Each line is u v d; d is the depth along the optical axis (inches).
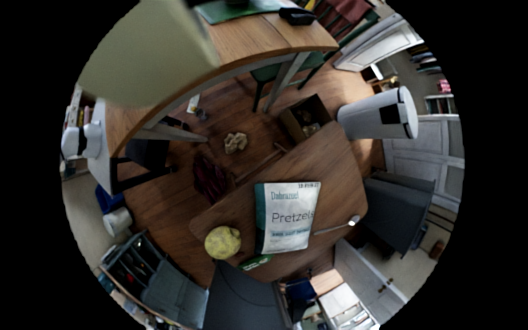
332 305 40.32
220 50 5.67
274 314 10.71
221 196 36.21
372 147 42.08
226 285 19.66
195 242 37.07
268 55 6.62
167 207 34.20
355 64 29.82
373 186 28.73
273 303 13.80
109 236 16.36
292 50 6.64
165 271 26.84
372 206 28.09
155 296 12.08
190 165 33.86
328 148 10.71
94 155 6.51
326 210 11.58
